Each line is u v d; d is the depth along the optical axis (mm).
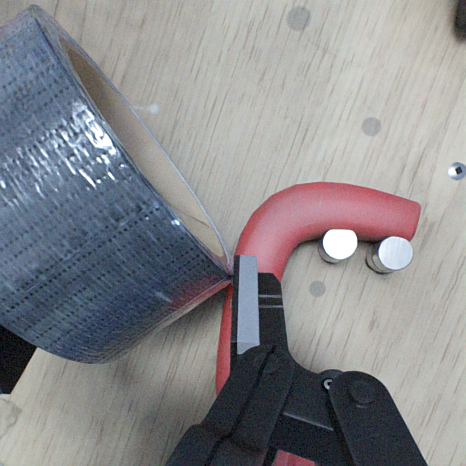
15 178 79
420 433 163
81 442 177
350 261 165
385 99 163
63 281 86
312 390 78
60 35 103
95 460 177
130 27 173
